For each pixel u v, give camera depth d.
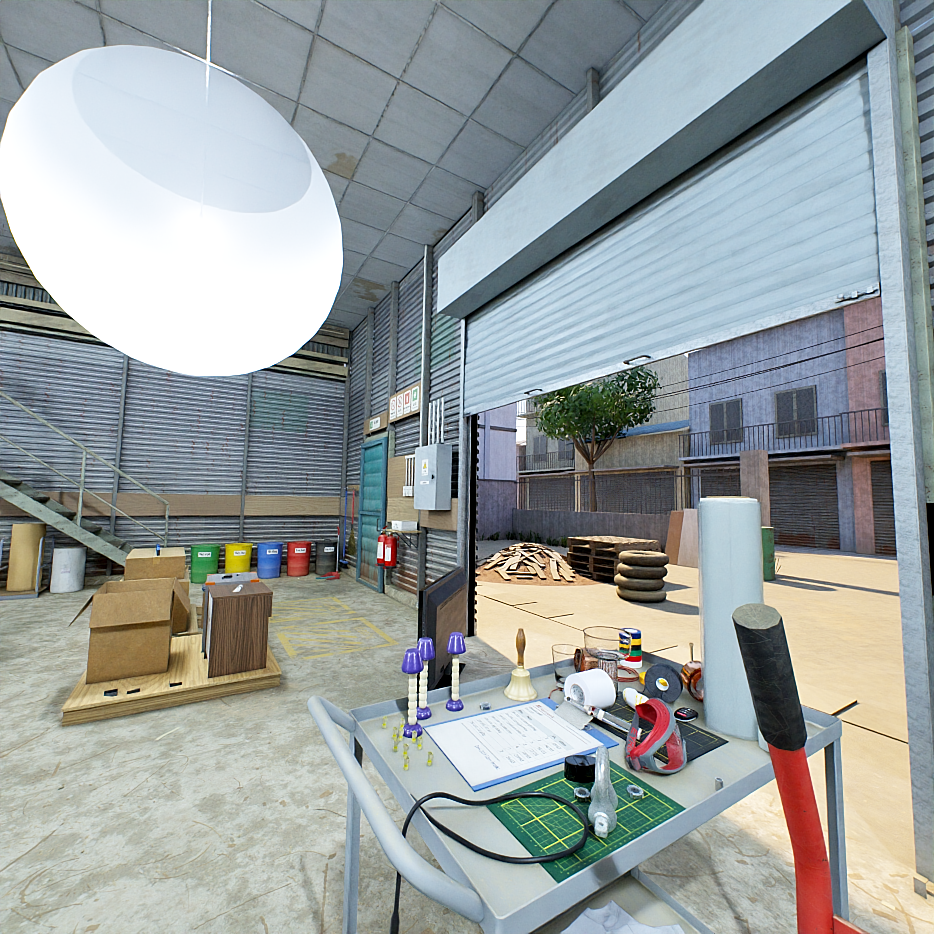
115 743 2.223
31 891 1.389
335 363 8.063
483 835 0.637
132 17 2.836
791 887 1.453
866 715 2.644
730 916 1.347
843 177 1.761
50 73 3.048
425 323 5.220
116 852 1.547
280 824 1.693
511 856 0.600
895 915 1.360
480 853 0.600
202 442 6.884
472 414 4.018
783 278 1.913
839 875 0.905
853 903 1.399
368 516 6.517
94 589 5.797
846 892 0.911
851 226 1.719
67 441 6.069
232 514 6.969
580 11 2.755
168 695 2.618
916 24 1.727
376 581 6.121
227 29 2.899
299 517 7.570
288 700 2.727
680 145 2.162
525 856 0.600
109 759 2.088
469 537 4.134
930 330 1.608
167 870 1.476
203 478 6.859
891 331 1.592
